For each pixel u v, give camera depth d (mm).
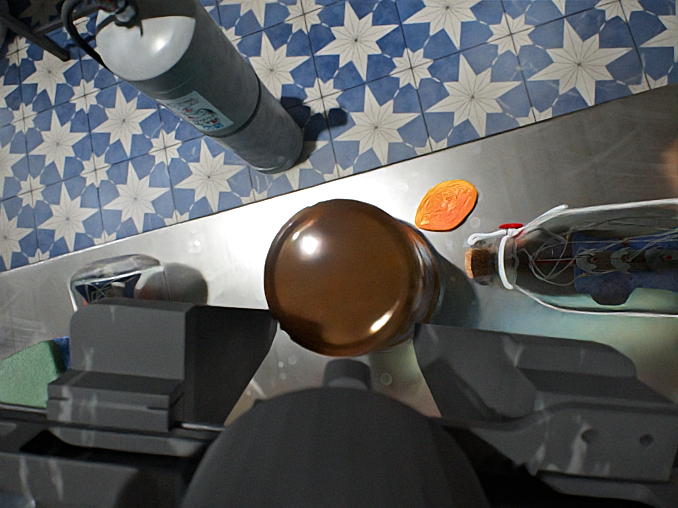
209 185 1256
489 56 1099
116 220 1320
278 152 1078
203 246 288
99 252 307
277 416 59
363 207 141
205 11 666
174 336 89
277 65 1238
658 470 75
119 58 621
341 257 143
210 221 288
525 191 243
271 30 1253
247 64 831
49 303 313
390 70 1157
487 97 1091
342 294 141
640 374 222
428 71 1132
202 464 61
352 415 57
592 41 1044
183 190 1275
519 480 80
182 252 291
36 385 271
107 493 73
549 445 75
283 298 146
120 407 83
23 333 316
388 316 136
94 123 1372
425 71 1134
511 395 87
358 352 135
